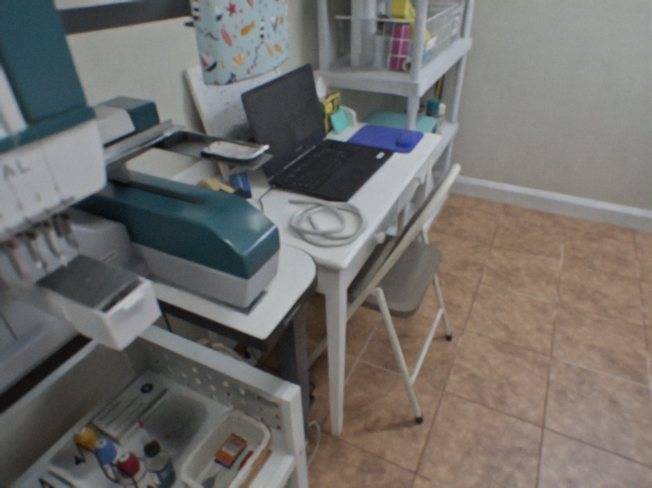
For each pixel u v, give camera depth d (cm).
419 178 148.8
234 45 59.4
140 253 67.0
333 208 117.8
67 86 36.6
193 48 122.0
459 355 172.4
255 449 88.7
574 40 211.1
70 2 89.5
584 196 246.2
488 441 143.1
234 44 59.3
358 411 153.2
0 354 52.2
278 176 133.9
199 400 107.5
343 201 121.4
